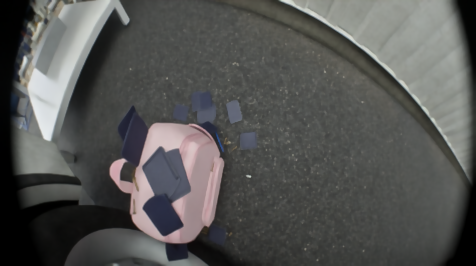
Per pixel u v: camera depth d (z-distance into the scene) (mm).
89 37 526
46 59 437
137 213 253
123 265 255
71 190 255
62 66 474
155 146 282
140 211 250
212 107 685
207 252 480
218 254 515
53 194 182
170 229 253
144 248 367
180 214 265
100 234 243
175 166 268
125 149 225
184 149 301
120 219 350
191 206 313
